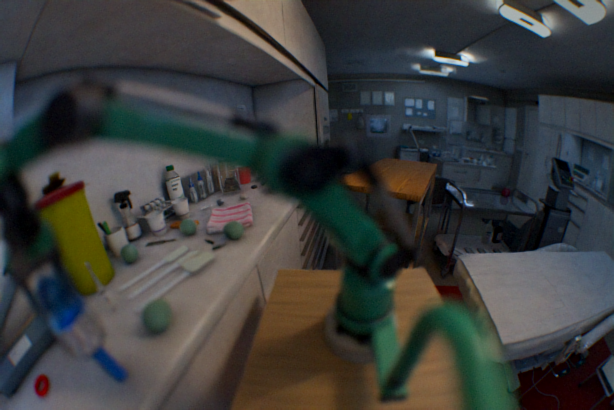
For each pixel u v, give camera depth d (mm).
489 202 1452
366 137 4960
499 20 834
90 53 336
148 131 142
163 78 797
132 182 749
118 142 133
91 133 109
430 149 4083
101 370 242
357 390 305
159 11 317
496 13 752
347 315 346
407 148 4529
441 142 4483
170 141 155
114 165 653
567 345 371
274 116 1731
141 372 262
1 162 52
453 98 3908
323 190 184
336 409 278
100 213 613
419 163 1678
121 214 709
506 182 3904
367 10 1449
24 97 201
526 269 739
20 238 85
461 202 1483
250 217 764
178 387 320
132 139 138
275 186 182
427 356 337
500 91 3347
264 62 1014
